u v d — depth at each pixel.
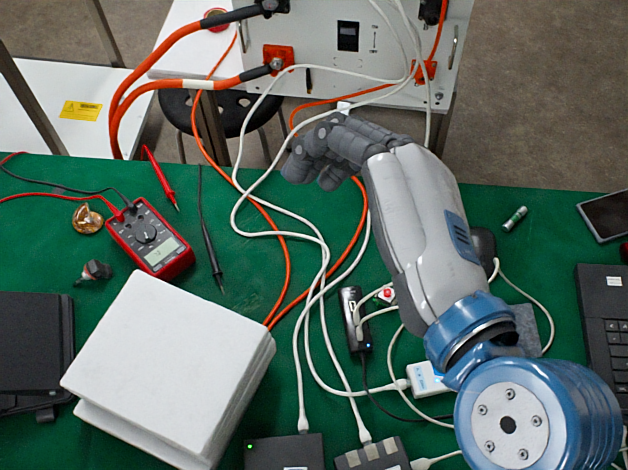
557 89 2.160
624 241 1.018
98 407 0.872
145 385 0.799
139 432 0.853
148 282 0.869
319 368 0.930
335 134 0.483
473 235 0.996
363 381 0.886
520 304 0.958
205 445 0.760
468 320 0.410
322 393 0.912
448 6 0.958
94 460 0.875
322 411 0.899
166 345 0.823
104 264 1.015
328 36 1.043
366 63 1.083
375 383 0.916
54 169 1.126
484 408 0.379
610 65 2.206
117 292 1.002
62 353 0.924
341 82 1.131
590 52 2.240
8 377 0.859
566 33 2.290
